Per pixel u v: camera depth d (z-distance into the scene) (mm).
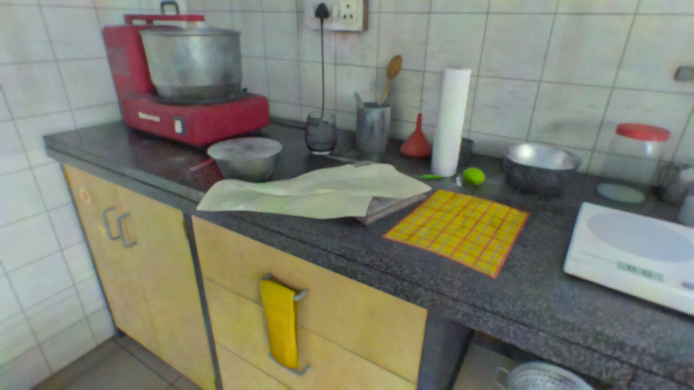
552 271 547
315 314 749
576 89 862
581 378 743
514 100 939
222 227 814
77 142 1064
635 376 433
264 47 1298
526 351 828
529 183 790
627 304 485
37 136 1112
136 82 1110
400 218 686
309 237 649
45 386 1270
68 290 1290
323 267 651
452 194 785
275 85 1333
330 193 714
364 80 1140
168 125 1018
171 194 834
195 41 946
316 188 722
